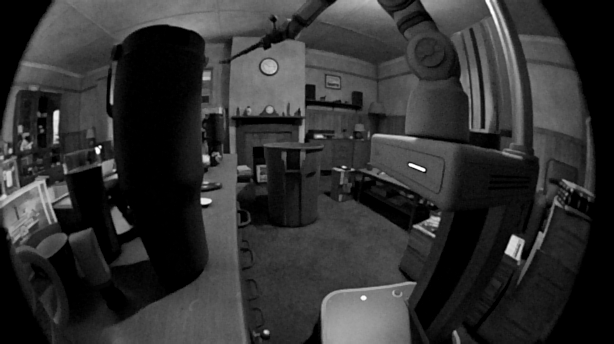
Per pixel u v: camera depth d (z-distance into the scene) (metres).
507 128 0.216
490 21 0.151
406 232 1.607
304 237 1.628
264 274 1.145
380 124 4.301
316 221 1.933
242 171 2.348
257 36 2.790
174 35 0.102
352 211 2.163
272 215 1.887
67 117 1.586
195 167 0.145
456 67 0.224
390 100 3.853
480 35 0.212
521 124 0.139
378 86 4.159
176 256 0.137
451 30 1.566
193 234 0.152
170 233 0.131
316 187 1.837
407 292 0.636
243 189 2.348
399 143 0.285
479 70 0.265
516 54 0.101
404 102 3.454
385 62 3.673
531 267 0.232
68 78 1.279
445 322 0.320
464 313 0.306
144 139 0.103
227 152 3.475
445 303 0.356
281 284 1.060
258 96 3.101
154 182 0.112
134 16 1.177
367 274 1.117
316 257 1.342
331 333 0.497
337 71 3.771
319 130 3.959
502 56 0.169
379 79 4.047
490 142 0.276
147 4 1.088
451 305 0.327
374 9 1.746
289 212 1.767
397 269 1.121
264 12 2.006
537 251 0.224
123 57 0.081
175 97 0.113
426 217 1.873
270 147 1.651
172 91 0.110
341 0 1.674
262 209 2.216
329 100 3.884
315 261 1.295
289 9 1.967
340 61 3.743
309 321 0.780
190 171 0.138
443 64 0.233
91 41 1.031
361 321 0.535
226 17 2.010
